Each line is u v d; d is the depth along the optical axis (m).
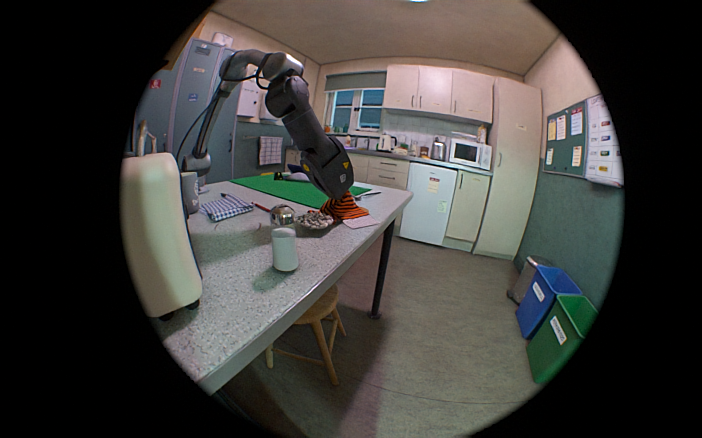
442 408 0.394
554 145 1.070
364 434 0.295
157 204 0.073
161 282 0.073
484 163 1.716
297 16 1.186
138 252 0.056
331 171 0.381
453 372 0.581
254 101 1.625
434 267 1.590
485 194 1.706
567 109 0.791
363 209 0.513
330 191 0.393
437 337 0.829
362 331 0.866
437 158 1.915
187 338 0.075
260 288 0.179
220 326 0.108
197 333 0.086
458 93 1.758
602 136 0.448
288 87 0.267
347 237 0.354
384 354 0.721
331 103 2.761
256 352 0.113
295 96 0.278
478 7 0.787
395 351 0.742
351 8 1.133
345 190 0.432
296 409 0.356
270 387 0.418
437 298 1.177
